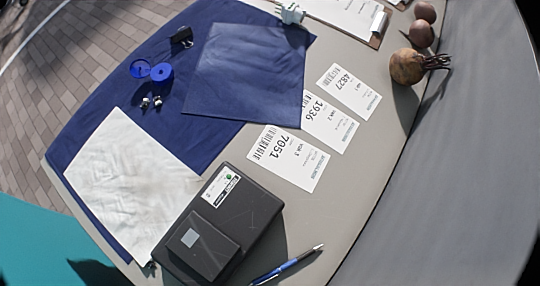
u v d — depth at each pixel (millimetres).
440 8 706
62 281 382
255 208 389
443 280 144
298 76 539
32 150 1406
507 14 201
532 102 123
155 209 428
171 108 504
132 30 1818
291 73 540
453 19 542
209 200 391
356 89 534
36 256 365
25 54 1797
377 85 542
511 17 187
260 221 382
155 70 518
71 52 1754
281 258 407
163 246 361
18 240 341
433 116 405
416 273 189
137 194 436
